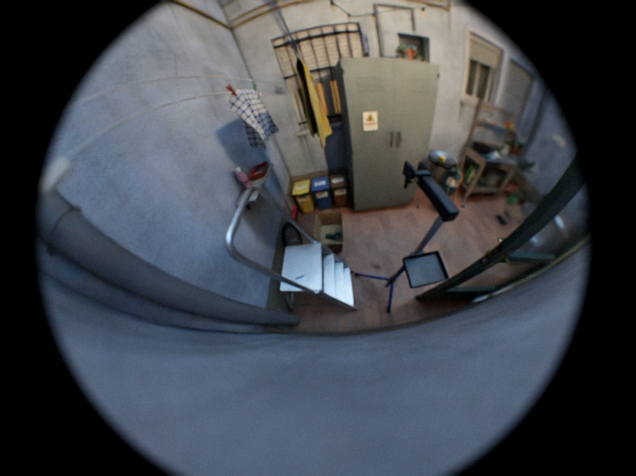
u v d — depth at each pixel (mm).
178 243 413
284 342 514
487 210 1328
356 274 1430
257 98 555
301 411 75
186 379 77
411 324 803
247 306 629
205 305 385
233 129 755
